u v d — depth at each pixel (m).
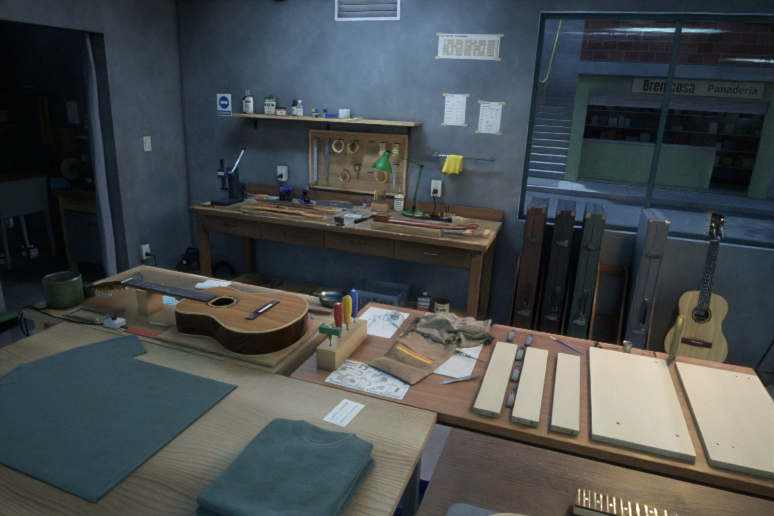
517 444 1.349
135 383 1.543
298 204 3.783
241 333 1.696
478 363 1.764
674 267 3.355
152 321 1.975
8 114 5.052
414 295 4.071
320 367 1.694
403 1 3.481
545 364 1.737
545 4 3.190
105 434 1.305
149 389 1.515
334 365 1.672
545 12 3.241
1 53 4.899
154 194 4.180
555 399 1.531
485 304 3.801
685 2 2.933
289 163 4.130
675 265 3.350
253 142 4.191
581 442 1.365
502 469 1.253
